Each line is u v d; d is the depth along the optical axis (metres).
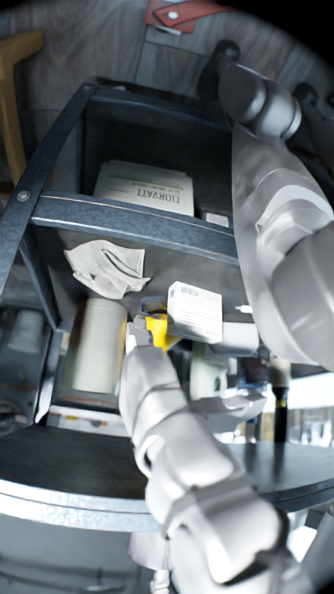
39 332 2.224
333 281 0.119
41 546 1.810
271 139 0.240
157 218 0.287
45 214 0.267
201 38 0.319
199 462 0.124
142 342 0.235
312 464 0.310
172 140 0.495
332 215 0.183
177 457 0.131
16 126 0.480
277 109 0.212
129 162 0.572
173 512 0.105
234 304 0.479
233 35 0.283
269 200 0.185
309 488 0.206
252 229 0.205
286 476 0.259
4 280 0.231
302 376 0.749
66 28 0.319
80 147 0.510
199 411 0.192
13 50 0.277
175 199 0.550
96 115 0.453
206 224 0.296
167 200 0.546
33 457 0.278
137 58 0.407
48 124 0.619
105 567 1.810
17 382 2.310
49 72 0.450
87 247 0.347
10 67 0.285
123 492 0.205
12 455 0.265
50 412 1.823
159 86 0.479
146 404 0.176
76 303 0.588
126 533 1.972
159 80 0.462
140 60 0.412
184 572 0.081
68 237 0.348
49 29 0.316
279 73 0.344
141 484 0.236
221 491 0.108
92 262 0.378
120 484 0.229
